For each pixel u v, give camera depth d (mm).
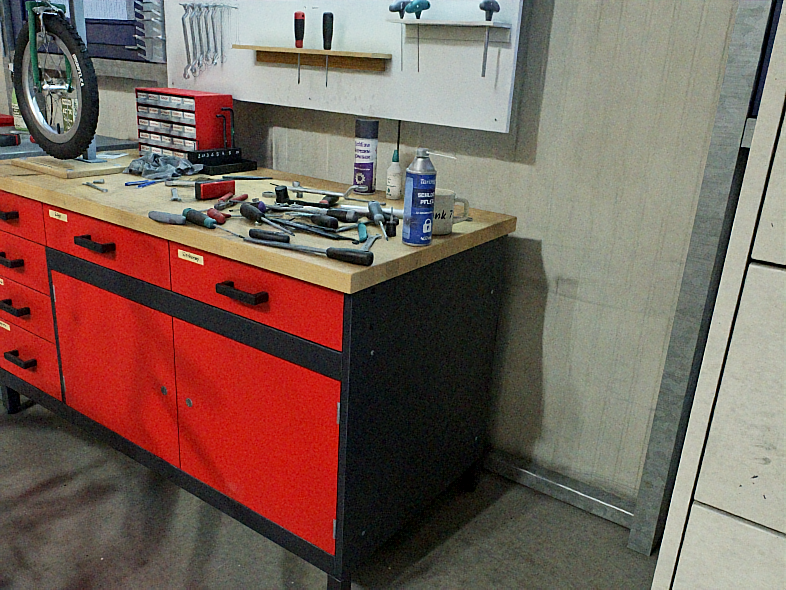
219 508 1726
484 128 1774
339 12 1945
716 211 1533
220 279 1510
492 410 2179
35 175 1945
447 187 2078
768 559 844
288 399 1475
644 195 1752
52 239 1879
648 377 1859
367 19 1897
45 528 1799
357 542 1541
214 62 2277
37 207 1884
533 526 1922
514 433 2152
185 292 1594
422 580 1700
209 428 1668
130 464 2090
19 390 2224
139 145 2333
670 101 1663
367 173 1932
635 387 1888
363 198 1907
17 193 1879
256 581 1665
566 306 1948
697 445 860
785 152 731
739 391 816
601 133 1776
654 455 1755
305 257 1338
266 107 2424
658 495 1775
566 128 1825
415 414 1626
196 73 2339
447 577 1715
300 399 1453
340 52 1863
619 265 1832
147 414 1814
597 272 1871
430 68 1822
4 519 1823
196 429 1701
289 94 2124
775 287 767
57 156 2029
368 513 1551
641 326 1837
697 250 1576
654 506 1788
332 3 1951
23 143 2419
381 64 1884
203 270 1536
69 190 1785
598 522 1956
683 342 1644
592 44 1737
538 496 2057
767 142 737
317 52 1907
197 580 1657
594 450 2006
